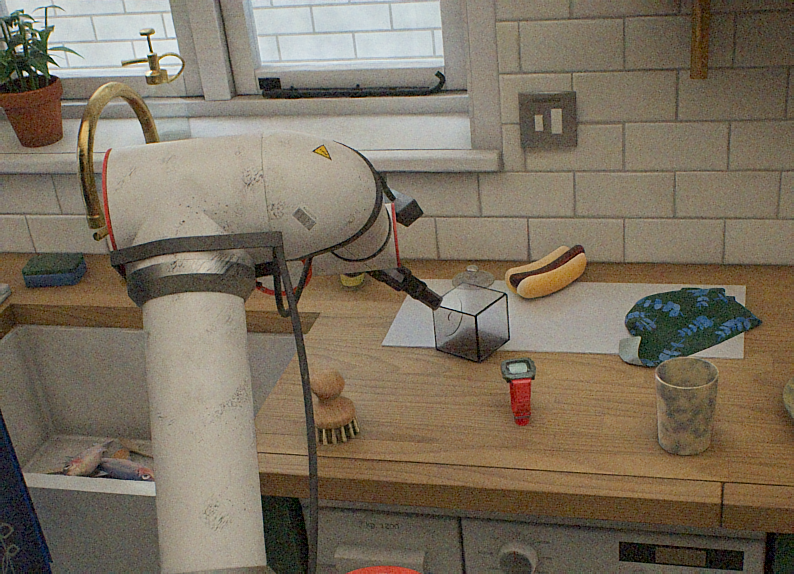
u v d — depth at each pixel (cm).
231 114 212.2
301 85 208.1
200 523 100.1
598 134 179.4
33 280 205.3
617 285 183.5
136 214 103.0
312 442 99.4
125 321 197.8
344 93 204.5
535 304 181.1
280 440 157.3
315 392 152.6
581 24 171.0
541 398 159.2
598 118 178.0
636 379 160.6
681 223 183.8
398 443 153.8
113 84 175.0
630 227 186.3
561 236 190.1
